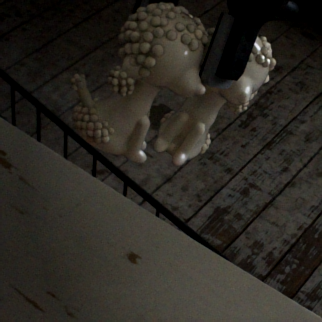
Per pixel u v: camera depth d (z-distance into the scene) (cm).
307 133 166.1
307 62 182.8
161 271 55.5
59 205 57.7
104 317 52.0
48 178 59.3
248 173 155.0
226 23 42.2
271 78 176.2
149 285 54.5
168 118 49.4
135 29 41.8
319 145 164.3
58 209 57.5
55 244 55.3
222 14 42.4
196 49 42.0
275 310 55.1
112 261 55.3
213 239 142.2
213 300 54.7
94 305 52.5
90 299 52.8
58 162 60.6
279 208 150.3
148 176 149.5
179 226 66.1
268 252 142.6
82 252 55.3
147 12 42.3
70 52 169.6
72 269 54.1
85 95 43.7
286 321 54.6
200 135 48.0
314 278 140.5
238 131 162.7
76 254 55.1
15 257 53.8
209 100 47.6
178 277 55.5
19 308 51.1
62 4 180.7
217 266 56.8
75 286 53.2
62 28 174.7
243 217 147.1
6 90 157.9
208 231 143.2
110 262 55.2
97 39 174.3
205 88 47.4
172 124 47.9
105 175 147.6
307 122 168.5
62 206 57.7
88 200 58.6
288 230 147.0
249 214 147.9
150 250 56.6
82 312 51.9
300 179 156.6
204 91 42.9
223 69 42.7
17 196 57.5
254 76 46.4
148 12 42.2
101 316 52.0
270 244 143.9
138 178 148.7
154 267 55.6
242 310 54.6
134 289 54.0
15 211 56.5
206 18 187.0
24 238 55.1
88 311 52.1
